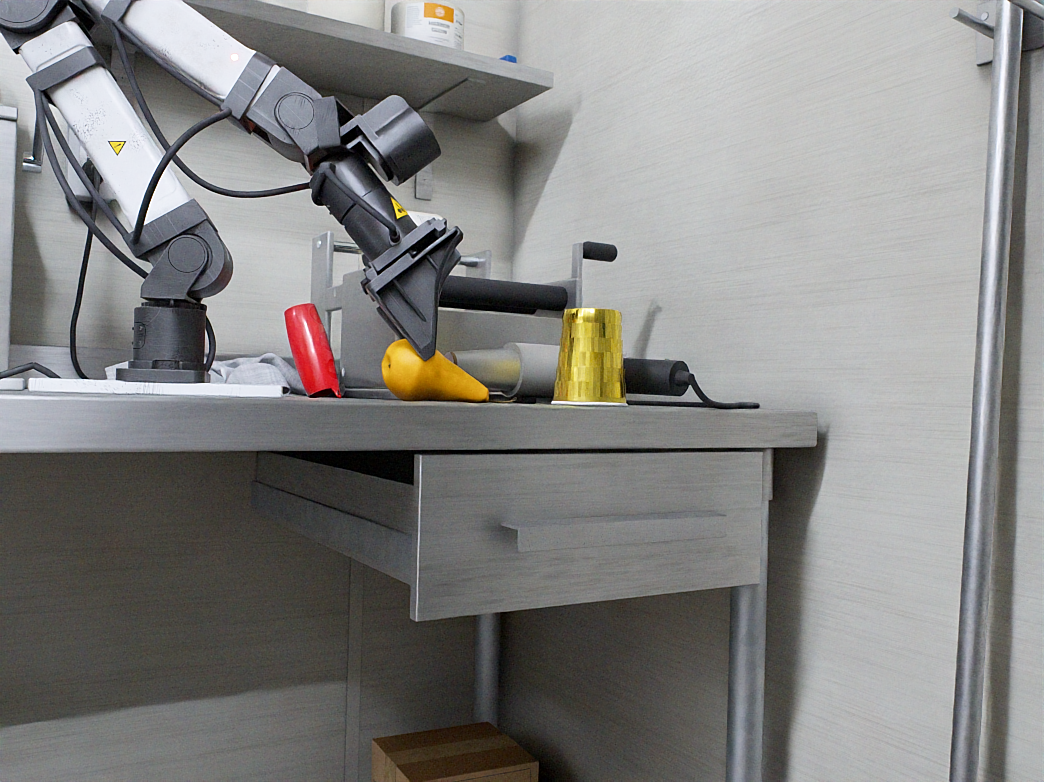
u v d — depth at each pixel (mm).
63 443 629
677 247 1266
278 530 1441
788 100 1099
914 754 928
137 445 654
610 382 895
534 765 1350
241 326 1410
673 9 1287
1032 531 831
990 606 863
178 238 815
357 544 930
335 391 1004
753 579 970
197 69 835
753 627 1010
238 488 1409
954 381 902
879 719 965
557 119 1539
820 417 1044
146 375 753
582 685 1431
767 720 1099
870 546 981
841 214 1026
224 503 1398
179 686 1366
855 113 1013
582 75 1479
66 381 736
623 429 876
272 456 1222
